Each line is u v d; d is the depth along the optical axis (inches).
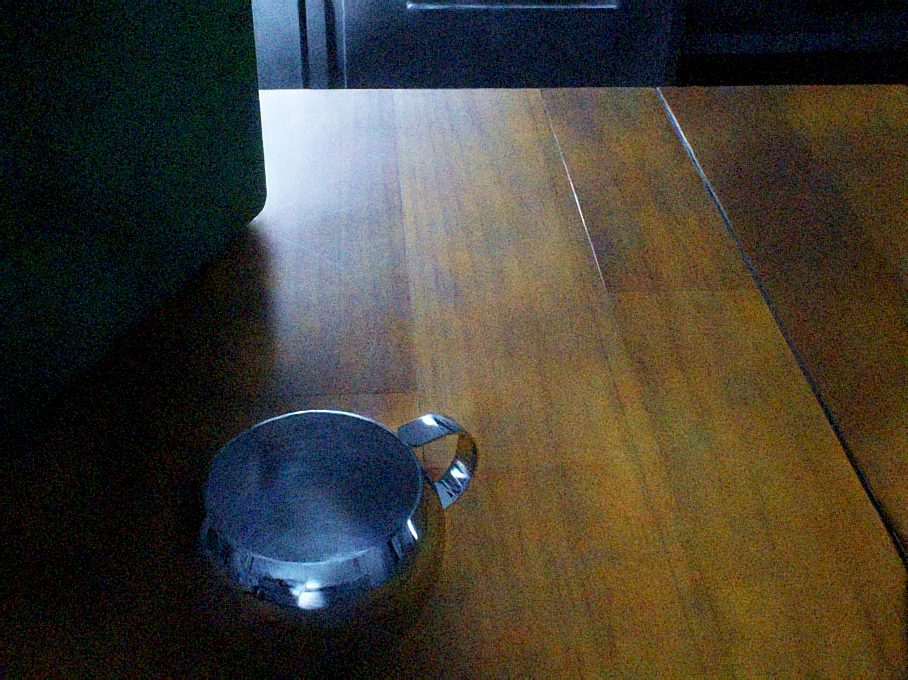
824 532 17.85
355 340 21.54
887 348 21.80
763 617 16.45
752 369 21.15
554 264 23.87
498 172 27.07
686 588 16.85
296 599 13.77
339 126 28.81
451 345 21.49
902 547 17.66
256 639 14.17
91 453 18.84
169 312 22.11
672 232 25.05
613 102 30.39
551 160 27.64
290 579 13.73
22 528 17.46
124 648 15.72
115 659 15.57
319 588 13.76
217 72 21.58
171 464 18.68
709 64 91.19
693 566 17.20
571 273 23.61
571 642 15.99
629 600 16.63
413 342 21.55
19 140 16.94
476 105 30.02
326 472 16.65
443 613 16.34
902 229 25.41
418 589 14.55
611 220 25.40
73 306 19.18
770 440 19.56
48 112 17.39
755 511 18.17
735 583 16.95
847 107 30.49
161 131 20.32
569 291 23.07
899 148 28.62
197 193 21.97
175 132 20.74
